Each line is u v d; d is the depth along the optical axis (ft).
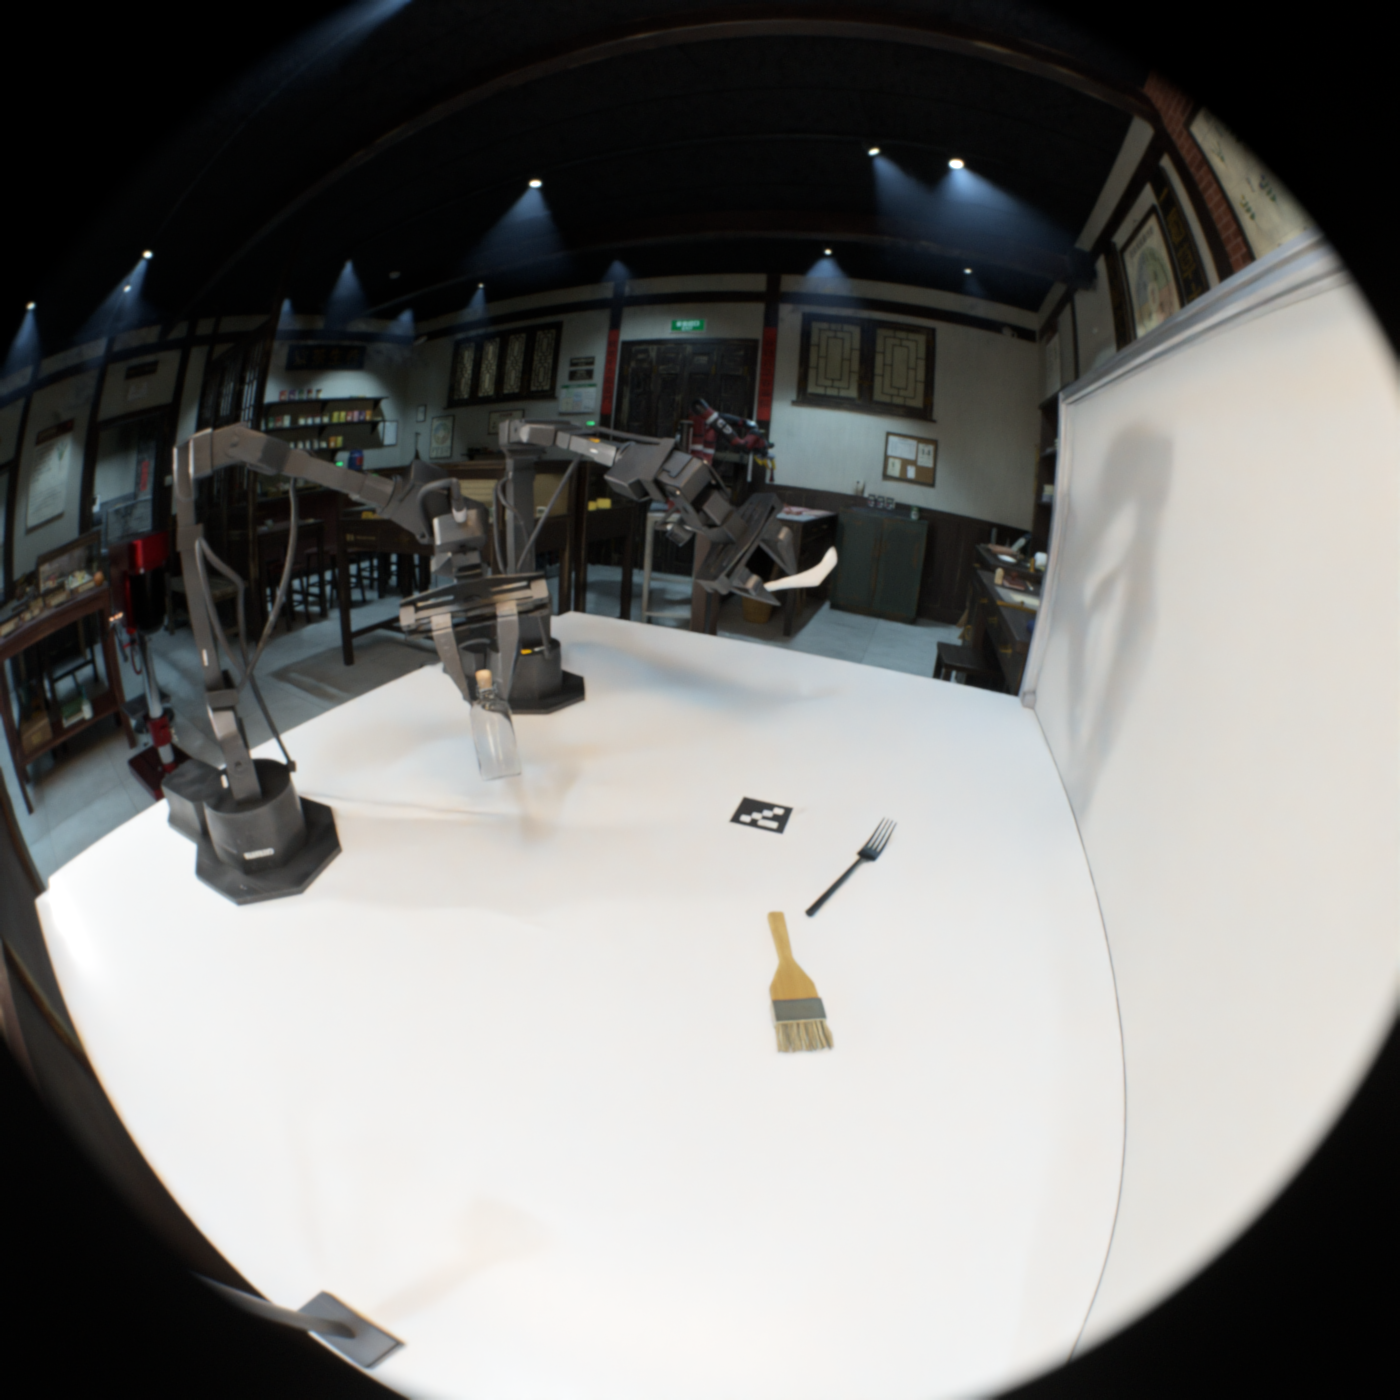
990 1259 0.525
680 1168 0.919
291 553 1.532
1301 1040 0.266
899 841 2.189
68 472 6.303
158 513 11.007
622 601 11.446
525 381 18.312
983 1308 0.358
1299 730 0.686
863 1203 0.799
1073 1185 0.660
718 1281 0.606
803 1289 0.568
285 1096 0.807
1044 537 9.887
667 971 1.526
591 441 2.439
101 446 13.940
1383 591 0.305
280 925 1.365
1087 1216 0.526
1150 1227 0.287
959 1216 0.698
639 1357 0.354
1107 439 2.333
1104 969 1.415
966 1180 0.804
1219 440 1.077
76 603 3.996
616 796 2.373
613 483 2.348
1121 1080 0.951
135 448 16.920
